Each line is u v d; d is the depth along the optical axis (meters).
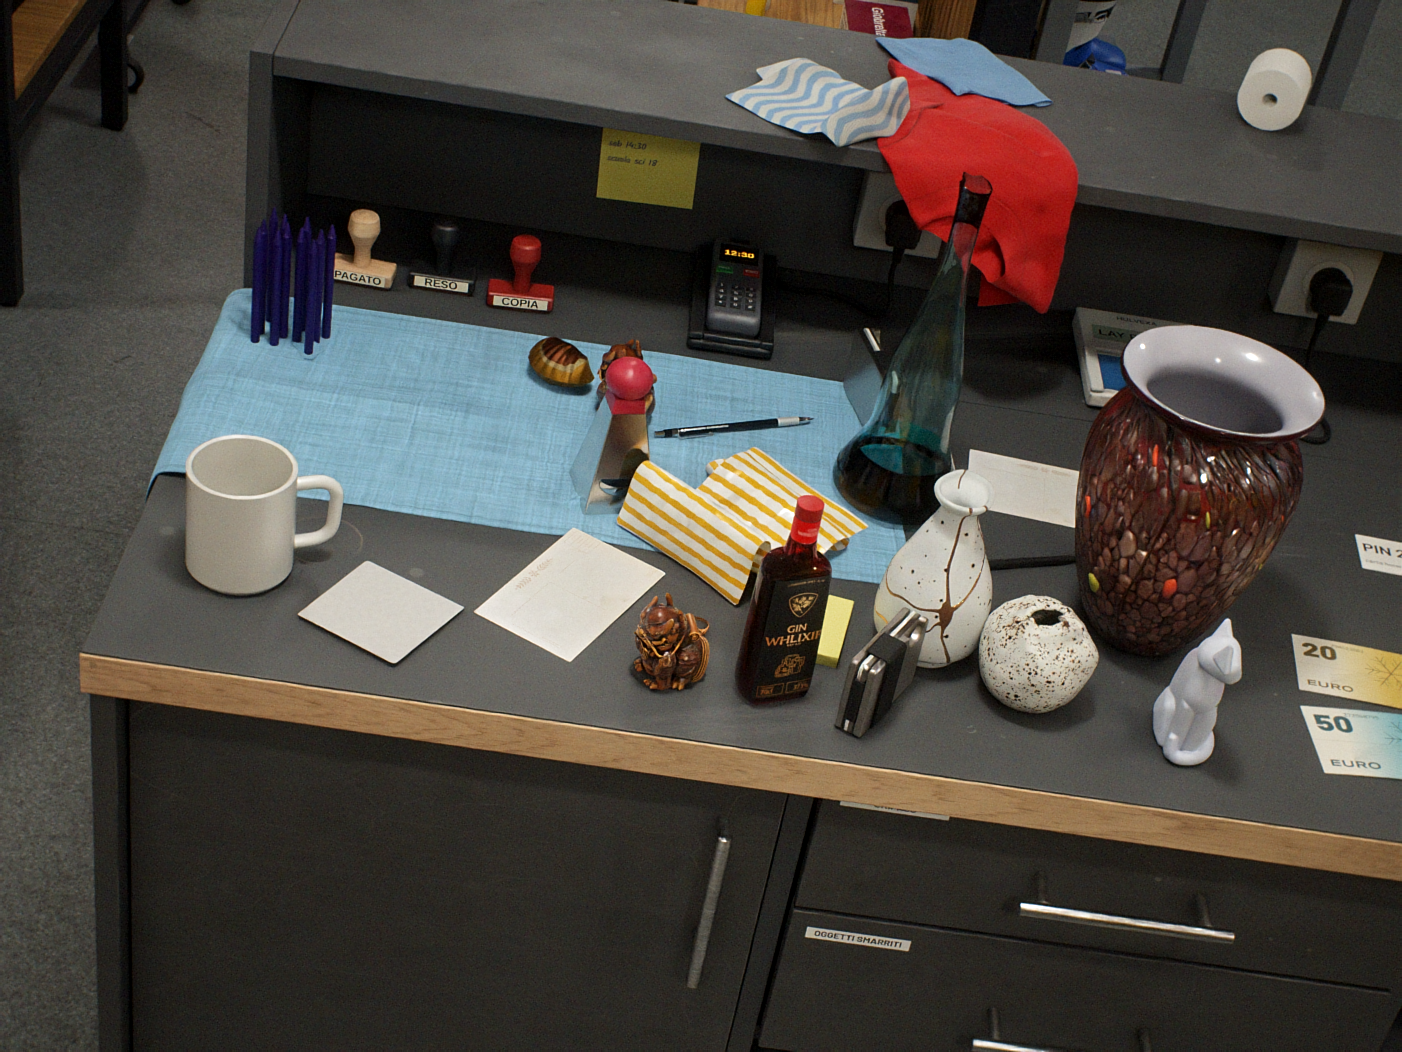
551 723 1.571
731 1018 1.802
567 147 2.089
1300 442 2.038
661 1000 1.793
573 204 2.126
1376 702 1.732
